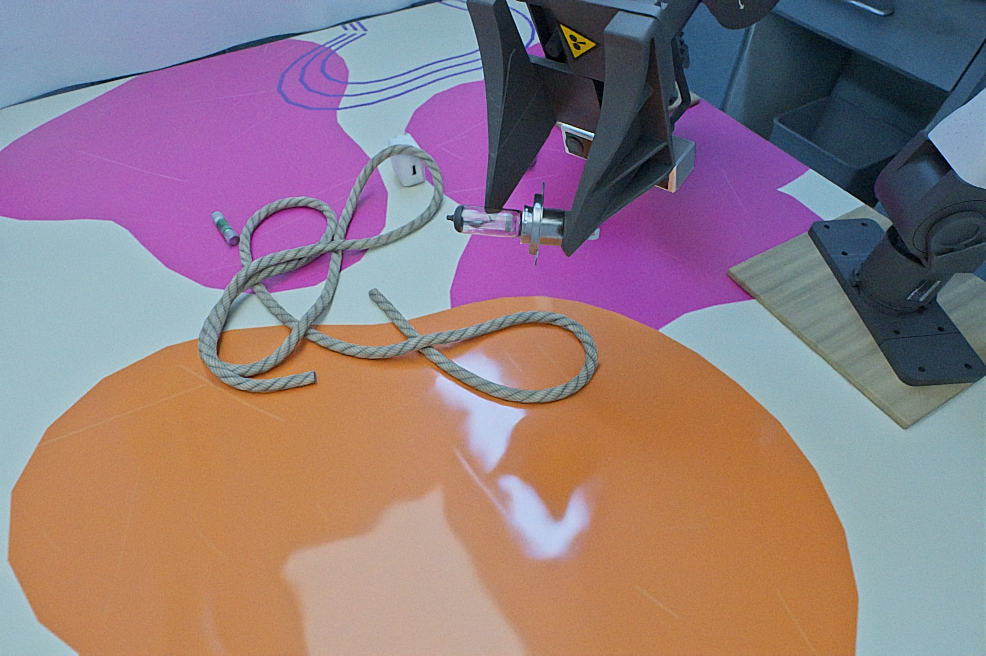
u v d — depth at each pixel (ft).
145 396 1.587
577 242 1.030
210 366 1.570
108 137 2.450
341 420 1.522
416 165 2.099
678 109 1.237
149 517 1.363
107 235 2.034
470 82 2.676
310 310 1.688
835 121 5.091
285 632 1.196
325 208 2.043
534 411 1.524
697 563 1.264
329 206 2.062
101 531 1.344
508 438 1.475
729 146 2.289
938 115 3.461
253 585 1.258
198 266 1.918
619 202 1.036
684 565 1.262
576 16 0.852
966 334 1.616
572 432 1.481
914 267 1.504
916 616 1.185
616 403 1.534
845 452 1.425
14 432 1.523
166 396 1.585
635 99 0.830
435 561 1.281
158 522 1.355
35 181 2.257
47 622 1.219
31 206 2.154
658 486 1.381
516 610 1.212
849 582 1.231
